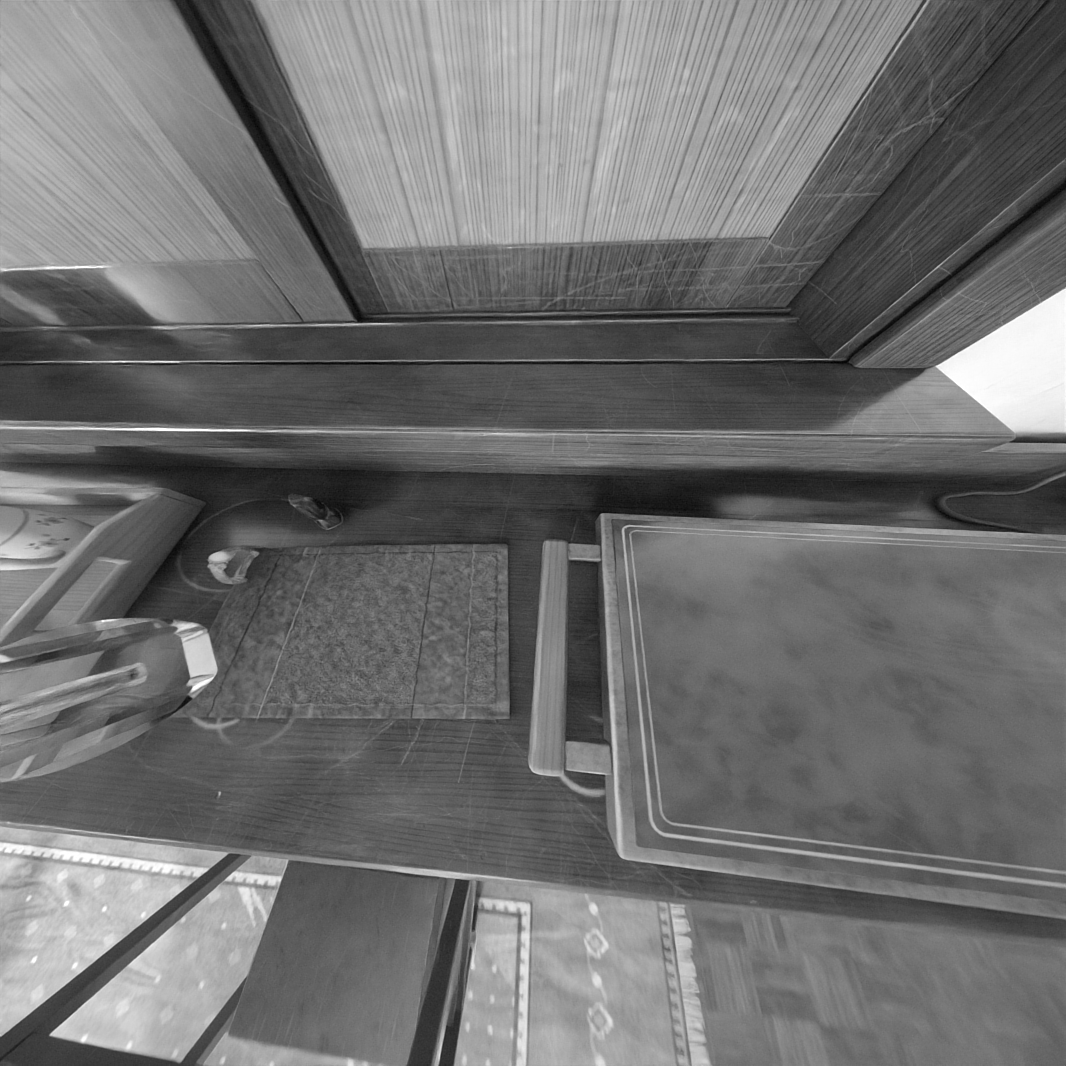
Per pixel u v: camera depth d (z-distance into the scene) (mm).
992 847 155
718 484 337
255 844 194
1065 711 184
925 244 169
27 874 749
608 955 648
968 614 216
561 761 183
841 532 255
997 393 241
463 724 225
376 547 306
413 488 351
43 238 228
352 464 354
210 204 203
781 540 253
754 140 174
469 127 175
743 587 233
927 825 160
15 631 220
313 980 465
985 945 639
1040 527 293
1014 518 300
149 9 135
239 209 202
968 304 168
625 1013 608
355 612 270
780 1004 610
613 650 214
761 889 176
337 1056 428
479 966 647
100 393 235
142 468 386
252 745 223
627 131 174
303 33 149
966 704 188
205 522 336
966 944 641
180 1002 637
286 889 518
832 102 161
